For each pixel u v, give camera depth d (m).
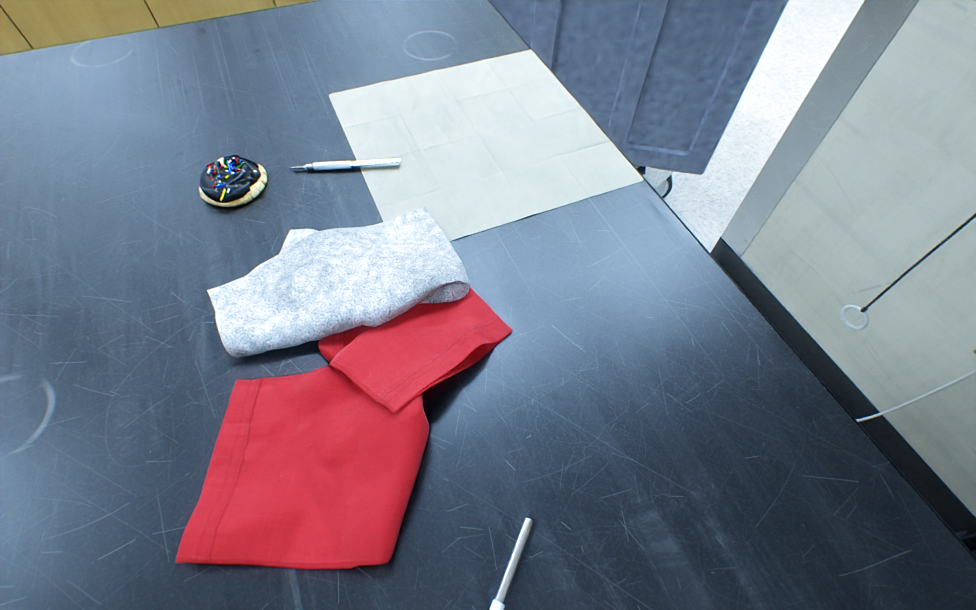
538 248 0.504
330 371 0.403
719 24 1.237
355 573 0.338
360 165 0.556
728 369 0.433
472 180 0.555
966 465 1.119
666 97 1.420
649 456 0.389
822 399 0.420
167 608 0.324
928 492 1.222
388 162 0.557
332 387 0.398
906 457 1.246
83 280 0.467
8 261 0.477
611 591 0.337
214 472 0.371
